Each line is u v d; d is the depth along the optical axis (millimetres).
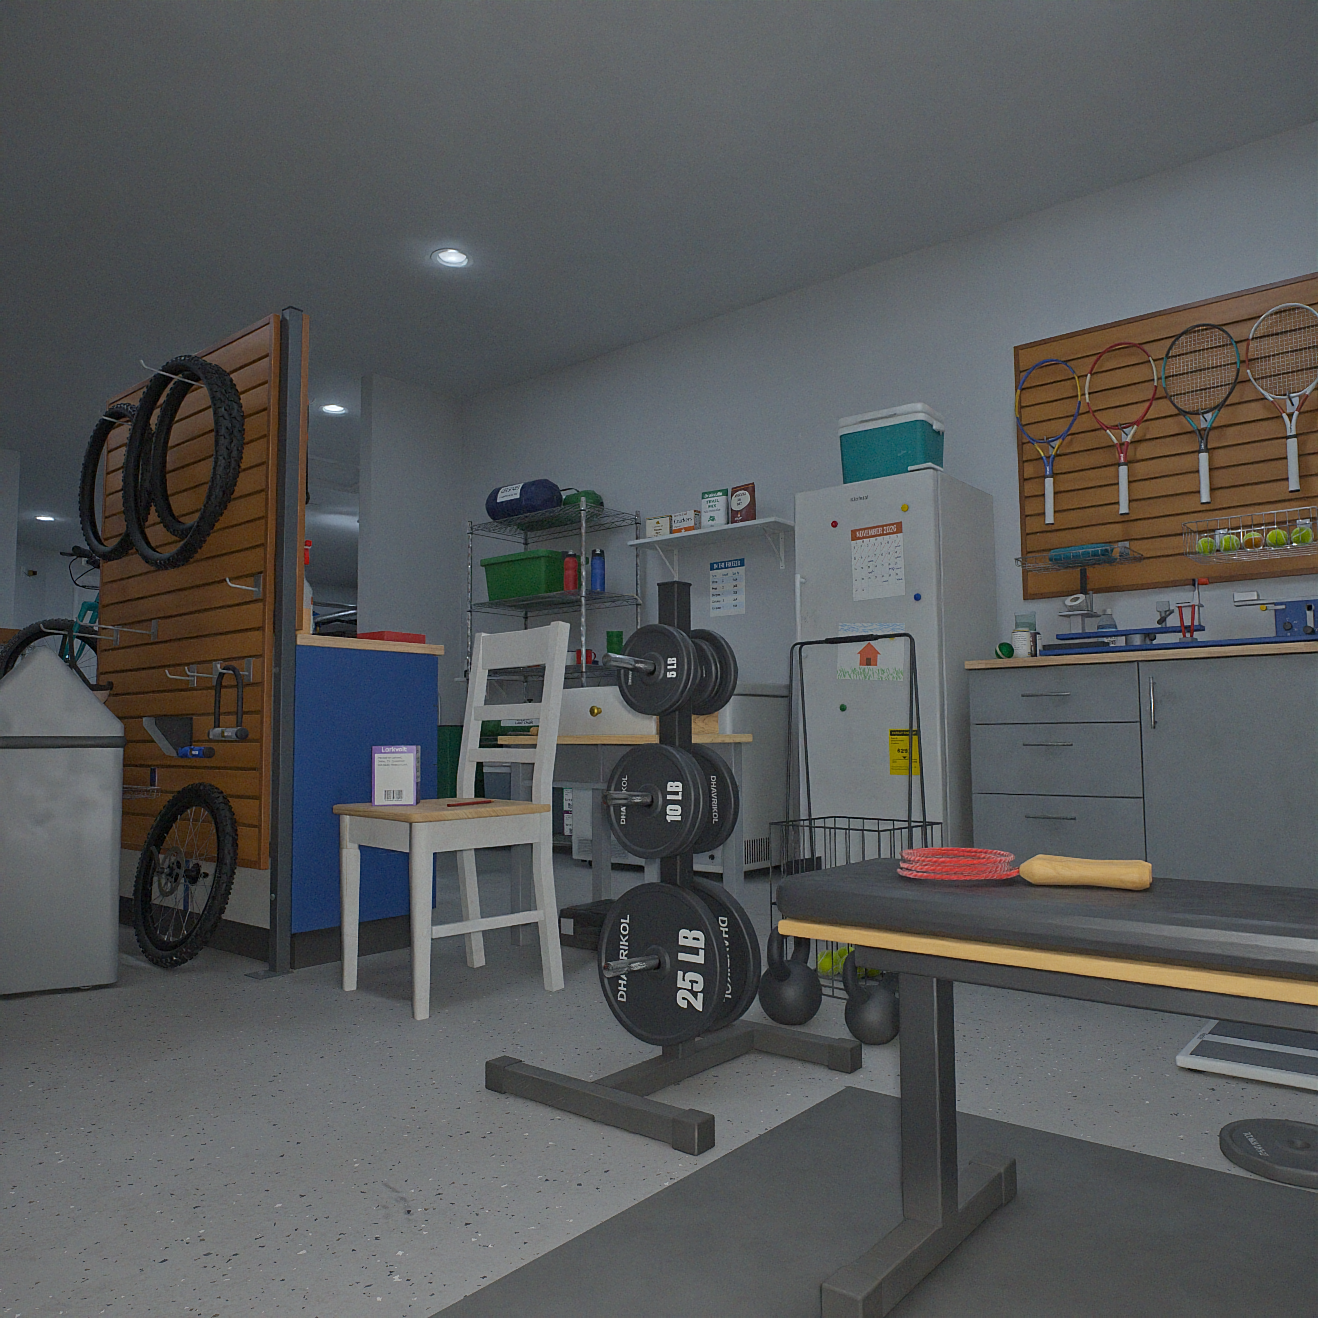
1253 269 3678
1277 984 860
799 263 4666
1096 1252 1170
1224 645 3256
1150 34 3124
